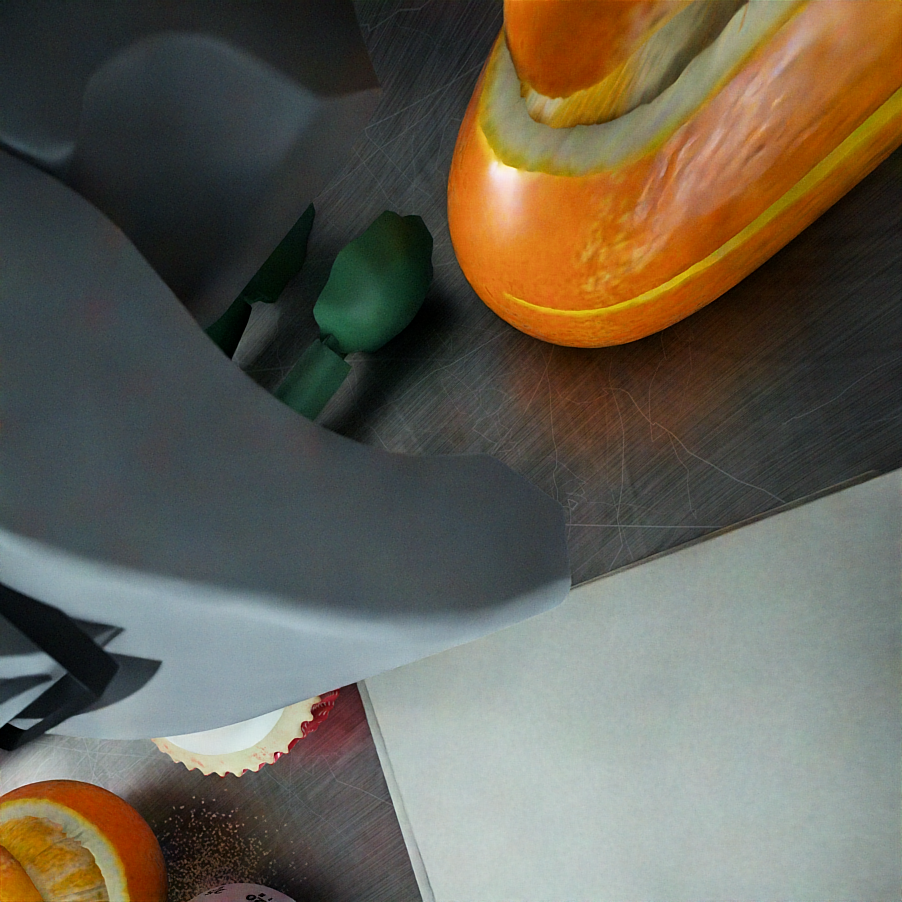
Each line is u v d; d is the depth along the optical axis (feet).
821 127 0.448
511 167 0.492
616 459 0.657
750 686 0.527
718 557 0.534
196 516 0.254
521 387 0.698
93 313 0.249
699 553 0.540
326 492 0.281
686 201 0.458
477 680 0.637
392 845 0.792
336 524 0.281
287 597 0.265
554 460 0.687
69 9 0.264
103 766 1.000
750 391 0.604
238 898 0.750
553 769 0.608
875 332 0.579
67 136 0.256
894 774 0.494
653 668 0.563
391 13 0.751
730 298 0.612
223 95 0.322
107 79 0.276
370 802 0.803
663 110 0.444
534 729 0.615
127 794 0.980
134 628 0.280
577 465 0.676
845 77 0.437
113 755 0.989
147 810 0.964
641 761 0.572
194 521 0.253
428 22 0.733
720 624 0.536
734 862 0.538
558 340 0.579
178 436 0.256
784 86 0.434
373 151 0.759
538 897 0.619
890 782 0.495
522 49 0.413
